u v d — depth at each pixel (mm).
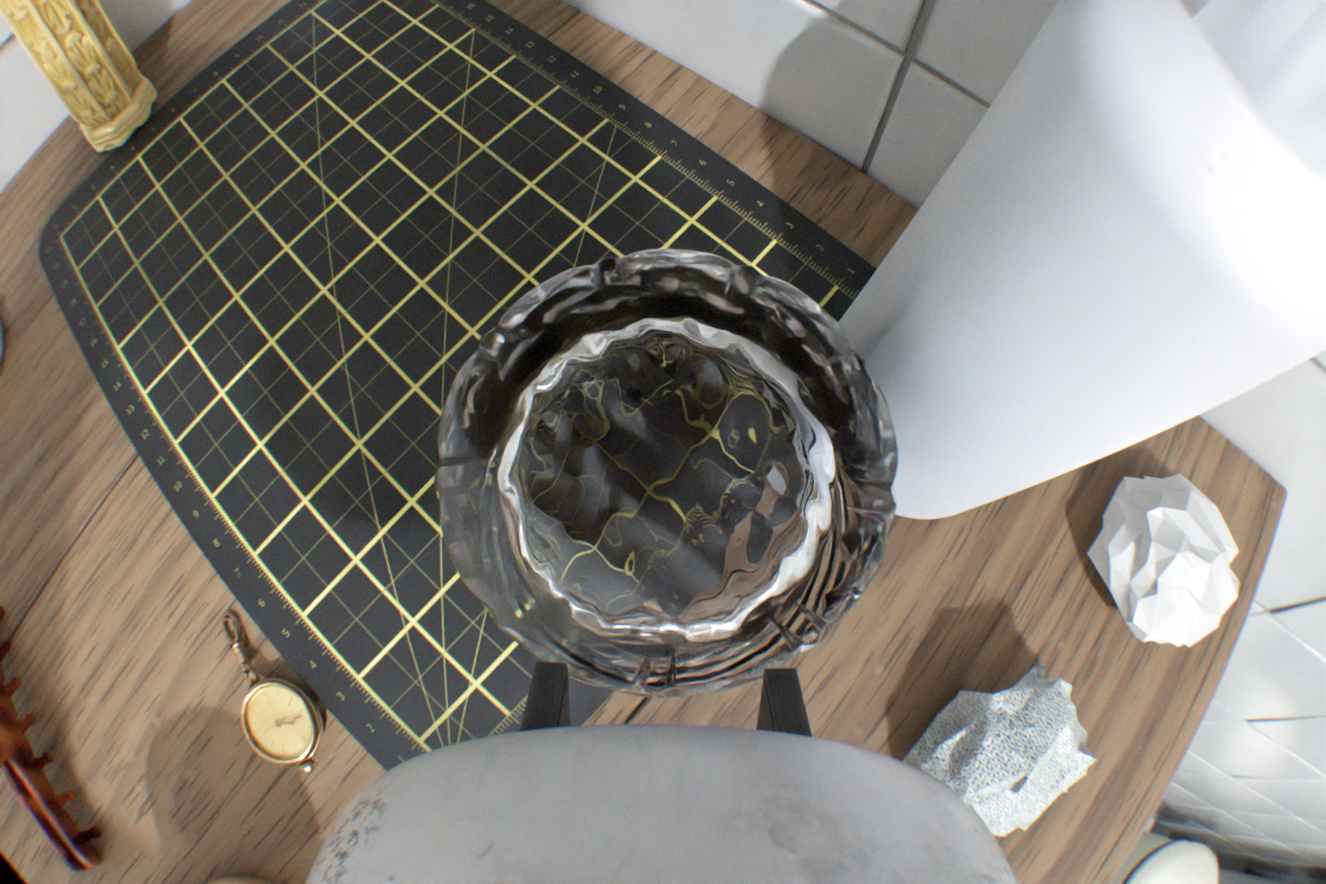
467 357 233
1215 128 74
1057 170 96
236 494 209
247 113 273
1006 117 112
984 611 208
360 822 54
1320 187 68
